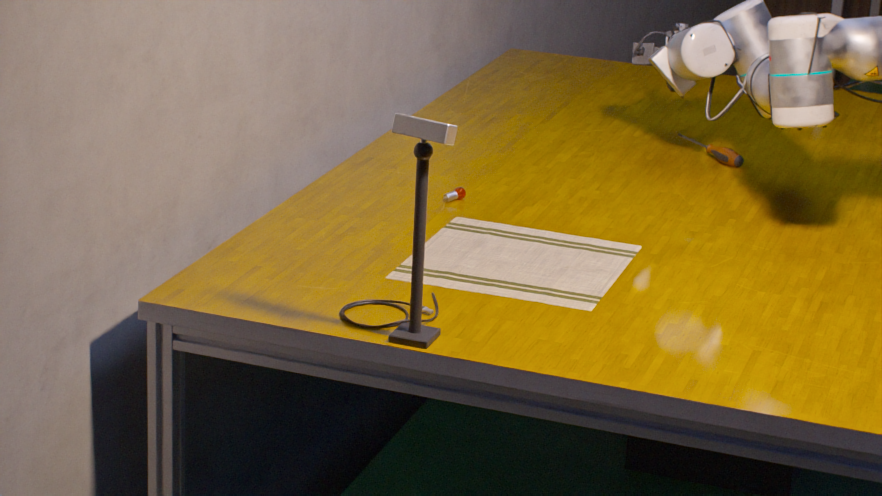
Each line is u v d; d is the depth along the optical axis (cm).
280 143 335.2
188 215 305.0
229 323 270.9
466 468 373.7
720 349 267.2
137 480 303.2
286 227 310.2
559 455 381.5
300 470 370.6
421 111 385.2
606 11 538.4
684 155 362.8
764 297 288.7
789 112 295.0
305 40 338.2
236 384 334.3
